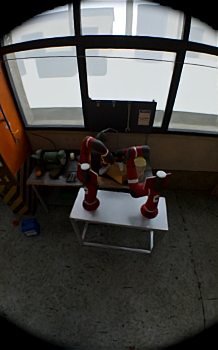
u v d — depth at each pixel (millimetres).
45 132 2347
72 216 1747
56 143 2529
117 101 1931
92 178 1514
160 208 1835
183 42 1468
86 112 2125
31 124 2493
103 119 2113
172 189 3226
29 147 2526
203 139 2303
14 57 1864
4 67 1691
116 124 2158
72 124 2478
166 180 1496
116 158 1955
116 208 1828
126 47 1571
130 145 2495
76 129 2316
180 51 1542
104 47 1579
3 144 1893
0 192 2281
